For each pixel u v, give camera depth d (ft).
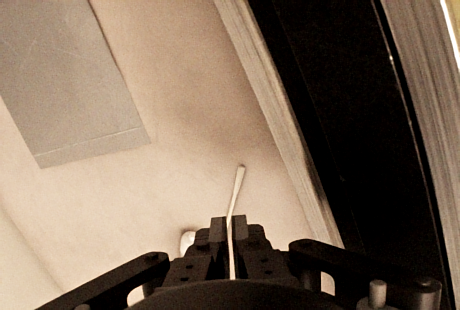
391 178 0.479
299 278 0.529
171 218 1.078
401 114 0.423
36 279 1.519
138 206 1.098
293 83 0.485
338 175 0.546
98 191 1.122
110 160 1.027
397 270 0.451
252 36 0.464
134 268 0.505
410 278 0.433
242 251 0.524
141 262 0.519
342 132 0.466
